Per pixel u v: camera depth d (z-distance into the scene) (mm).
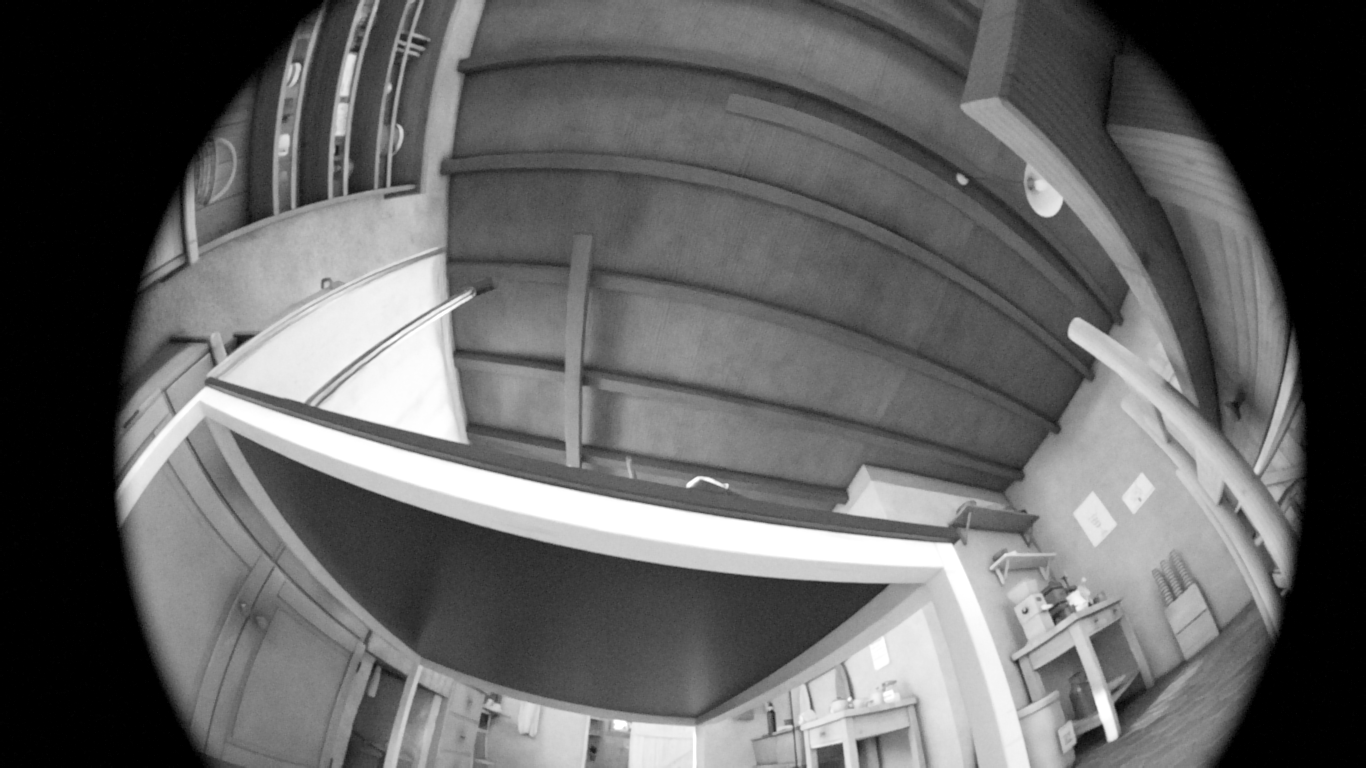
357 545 405
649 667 646
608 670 683
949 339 1993
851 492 2823
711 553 292
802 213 1566
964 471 2805
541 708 2329
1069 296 1471
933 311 1877
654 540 280
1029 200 864
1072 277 1511
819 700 2438
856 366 2168
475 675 998
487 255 1630
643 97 1138
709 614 456
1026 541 2437
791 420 2338
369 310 647
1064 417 2299
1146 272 89
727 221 1611
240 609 246
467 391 2238
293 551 415
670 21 827
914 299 1840
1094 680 844
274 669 304
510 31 715
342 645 625
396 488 248
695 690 794
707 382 2260
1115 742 497
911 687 1564
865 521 343
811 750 1544
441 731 1182
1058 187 97
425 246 1343
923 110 1063
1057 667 1406
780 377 2234
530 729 2101
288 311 474
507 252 1638
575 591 421
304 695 384
